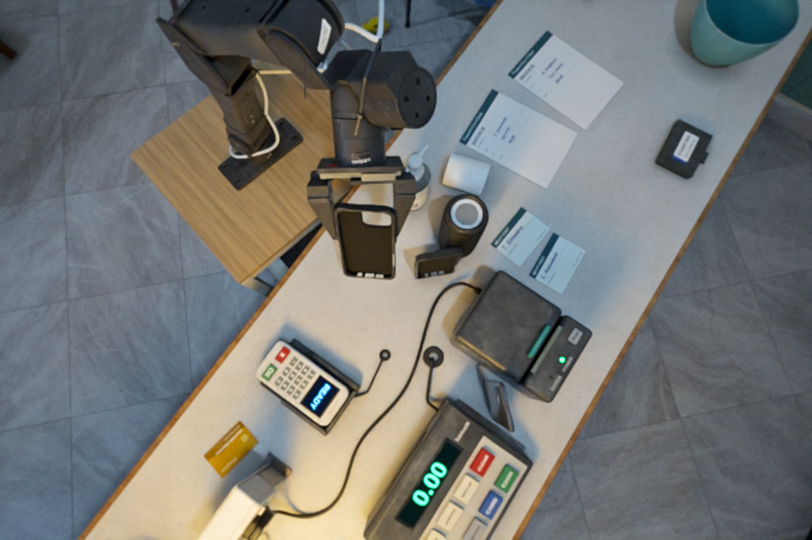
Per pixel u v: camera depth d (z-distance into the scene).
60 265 1.822
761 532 1.622
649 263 0.891
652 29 1.012
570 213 0.914
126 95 1.995
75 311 1.781
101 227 1.859
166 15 2.089
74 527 1.610
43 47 2.046
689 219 0.912
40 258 1.828
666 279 0.885
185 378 1.727
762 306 1.804
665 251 0.897
